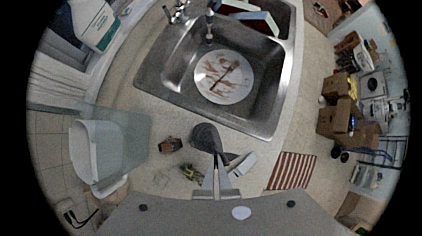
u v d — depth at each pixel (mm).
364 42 805
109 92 317
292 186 1294
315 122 1384
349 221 894
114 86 333
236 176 360
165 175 358
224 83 565
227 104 541
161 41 386
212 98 543
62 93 125
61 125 138
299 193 65
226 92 563
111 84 314
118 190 254
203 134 272
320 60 1480
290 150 1329
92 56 226
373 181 681
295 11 452
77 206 148
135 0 249
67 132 164
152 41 386
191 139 373
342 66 1516
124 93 366
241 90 562
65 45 104
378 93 958
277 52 463
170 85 461
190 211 59
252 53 560
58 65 91
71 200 120
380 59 674
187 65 559
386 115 697
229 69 564
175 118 374
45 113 73
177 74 500
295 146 1337
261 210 57
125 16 242
